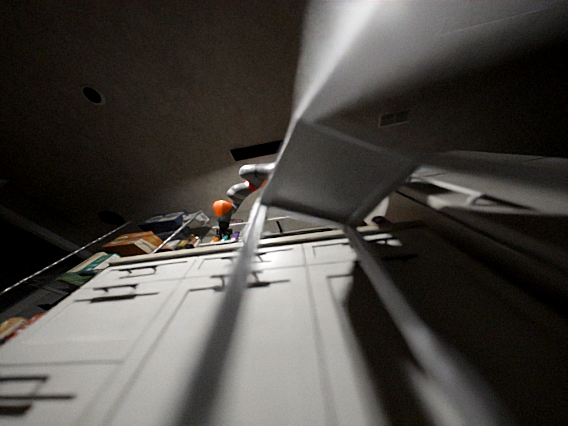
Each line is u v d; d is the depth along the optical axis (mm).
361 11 52
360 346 331
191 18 1159
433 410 245
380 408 256
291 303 438
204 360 147
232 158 1803
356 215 542
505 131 1685
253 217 406
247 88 1429
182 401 123
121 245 1421
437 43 54
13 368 415
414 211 710
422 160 385
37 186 2084
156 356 385
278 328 391
